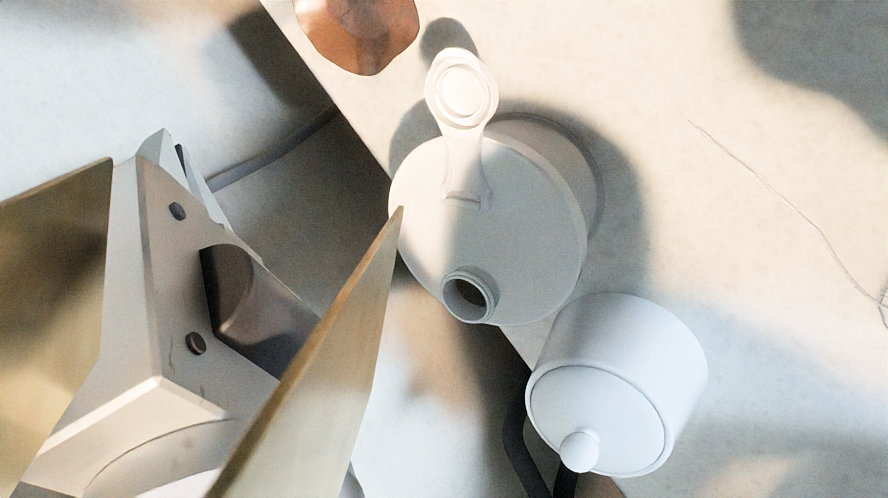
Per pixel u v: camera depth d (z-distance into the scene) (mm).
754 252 315
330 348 57
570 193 286
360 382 101
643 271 354
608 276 367
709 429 381
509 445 460
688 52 287
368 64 376
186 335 149
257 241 425
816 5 253
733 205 310
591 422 330
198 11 469
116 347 138
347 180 502
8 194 332
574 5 304
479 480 469
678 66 292
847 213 284
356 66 379
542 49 323
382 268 102
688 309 350
